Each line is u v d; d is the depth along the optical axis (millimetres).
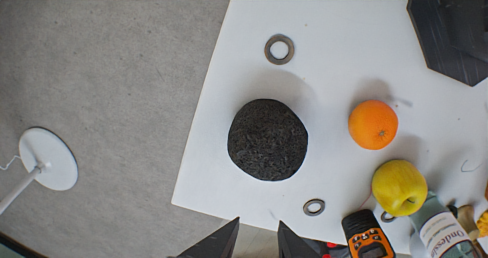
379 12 277
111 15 963
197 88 1094
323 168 371
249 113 296
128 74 1071
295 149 284
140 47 1021
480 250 343
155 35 1000
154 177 1298
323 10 280
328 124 341
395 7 273
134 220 1441
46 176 1280
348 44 296
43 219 1503
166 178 1298
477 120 331
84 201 1398
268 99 302
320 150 358
